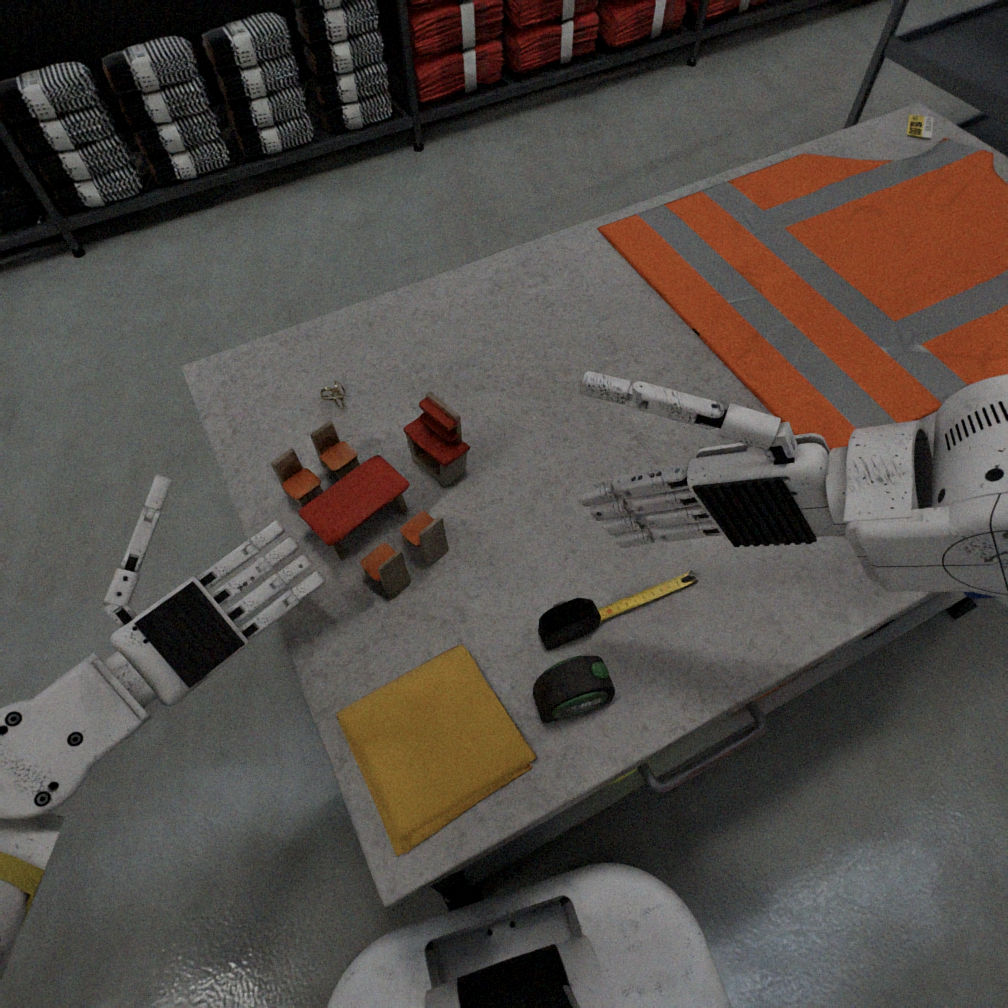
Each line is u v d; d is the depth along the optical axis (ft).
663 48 8.792
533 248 3.386
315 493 2.552
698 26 8.795
